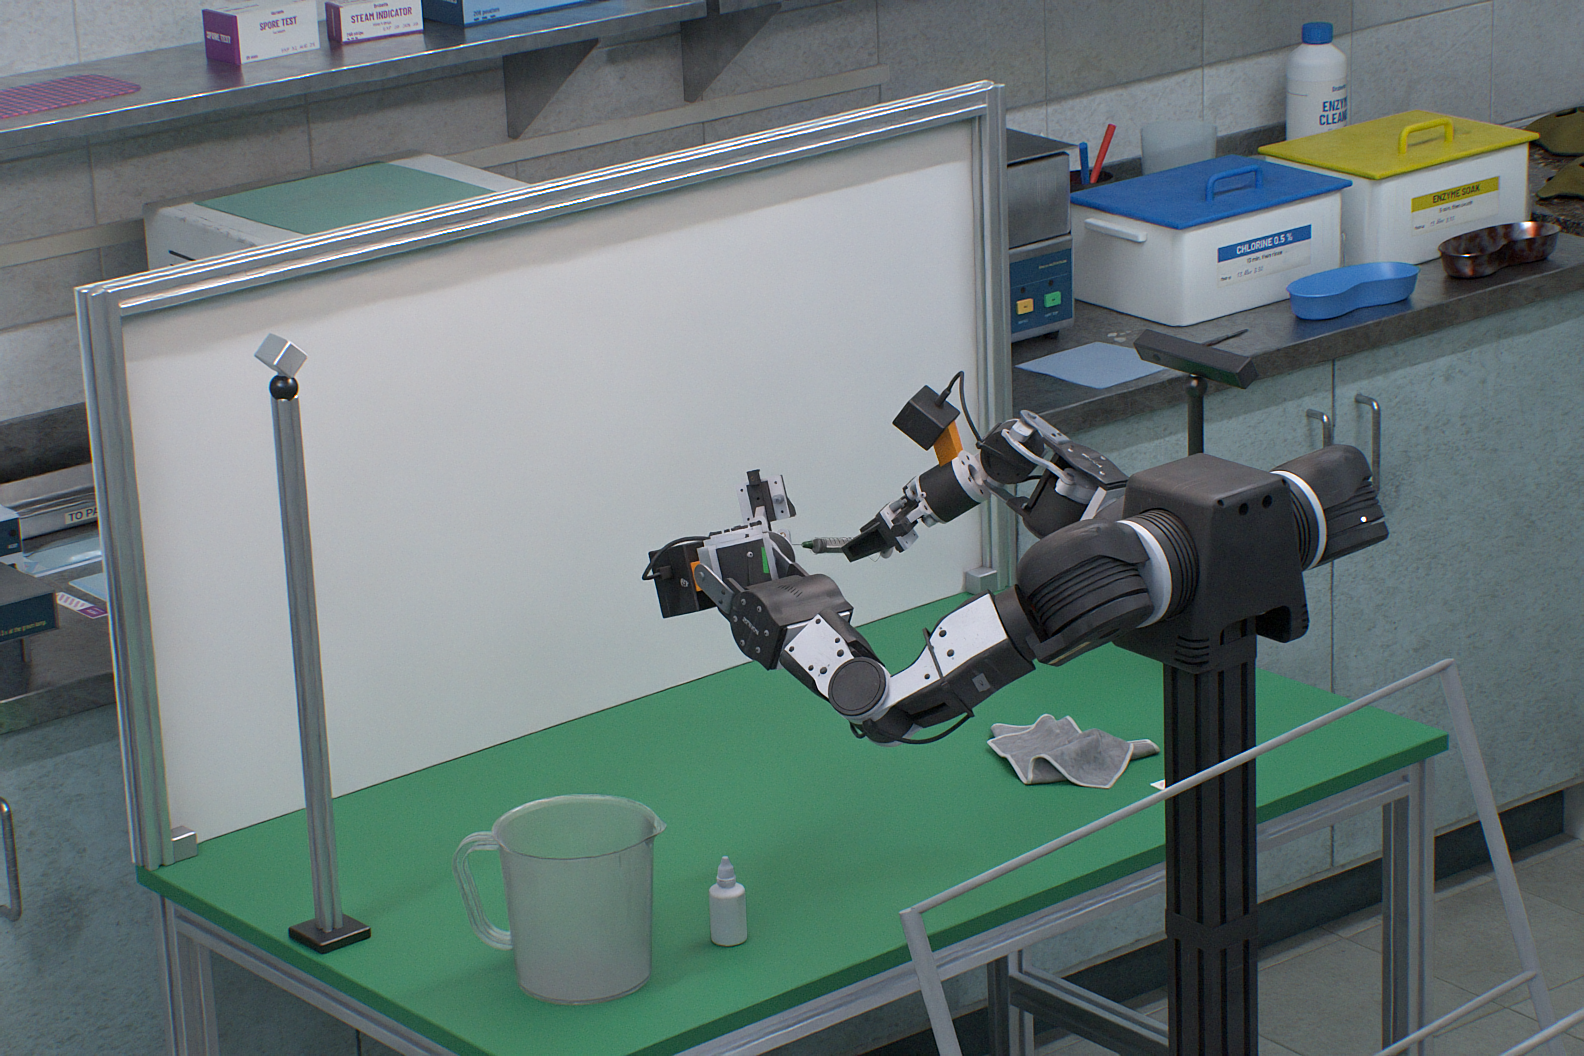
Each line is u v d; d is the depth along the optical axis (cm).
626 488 464.0
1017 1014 518.3
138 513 419.5
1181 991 392.6
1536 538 576.8
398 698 450.1
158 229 485.7
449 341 443.4
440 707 454.1
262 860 432.2
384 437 440.8
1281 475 381.4
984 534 501.5
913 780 445.6
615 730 463.2
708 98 547.1
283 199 486.6
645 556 468.2
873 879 420.8
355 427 438.0
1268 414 538.3
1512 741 584.1
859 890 418.4
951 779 445.4
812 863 425.4
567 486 458.5
